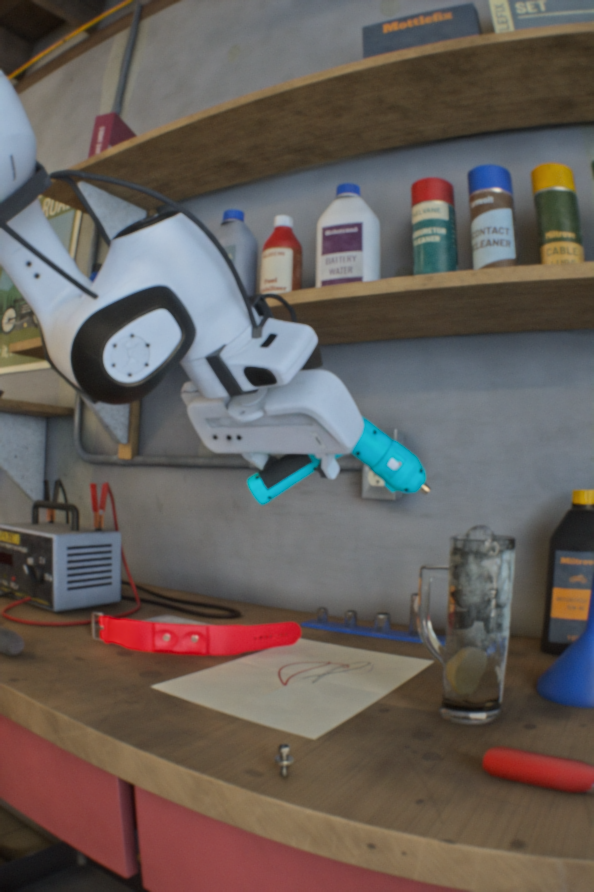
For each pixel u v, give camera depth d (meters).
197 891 0.433
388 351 1.014
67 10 1.455
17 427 1.385
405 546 0.976
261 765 0.446
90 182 1.142
